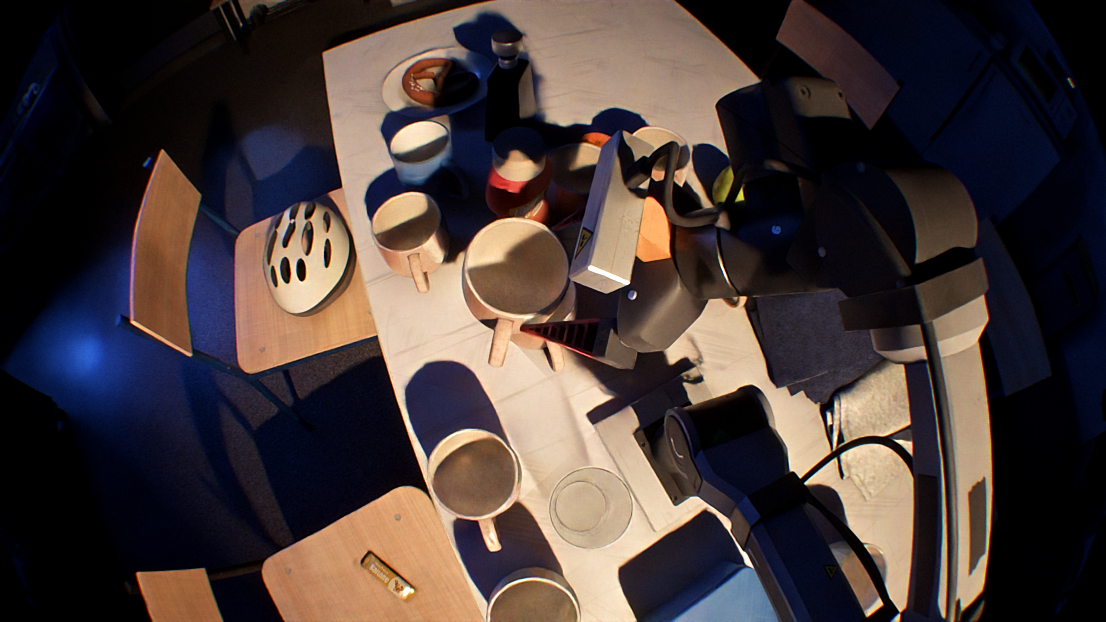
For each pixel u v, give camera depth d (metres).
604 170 0.242
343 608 0.660
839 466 0.493
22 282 1.369
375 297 0.563
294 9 1.845
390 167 0.639
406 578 0.690
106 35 1.342
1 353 1.188
